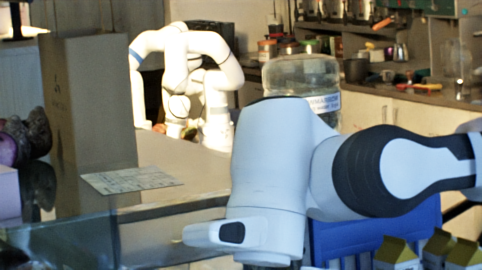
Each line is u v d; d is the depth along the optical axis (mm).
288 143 1407
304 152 1421
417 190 1386
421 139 1408
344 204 1405
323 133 1465
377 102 6204
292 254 1395
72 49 2520
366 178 1363
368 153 1367
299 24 7622
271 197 1395
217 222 1366
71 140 2580
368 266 2795
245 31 8243
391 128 1391
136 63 5181
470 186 1448
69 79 2522
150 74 10478
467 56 5983
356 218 1432
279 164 1400
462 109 5588
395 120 6082
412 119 5951
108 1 7872
